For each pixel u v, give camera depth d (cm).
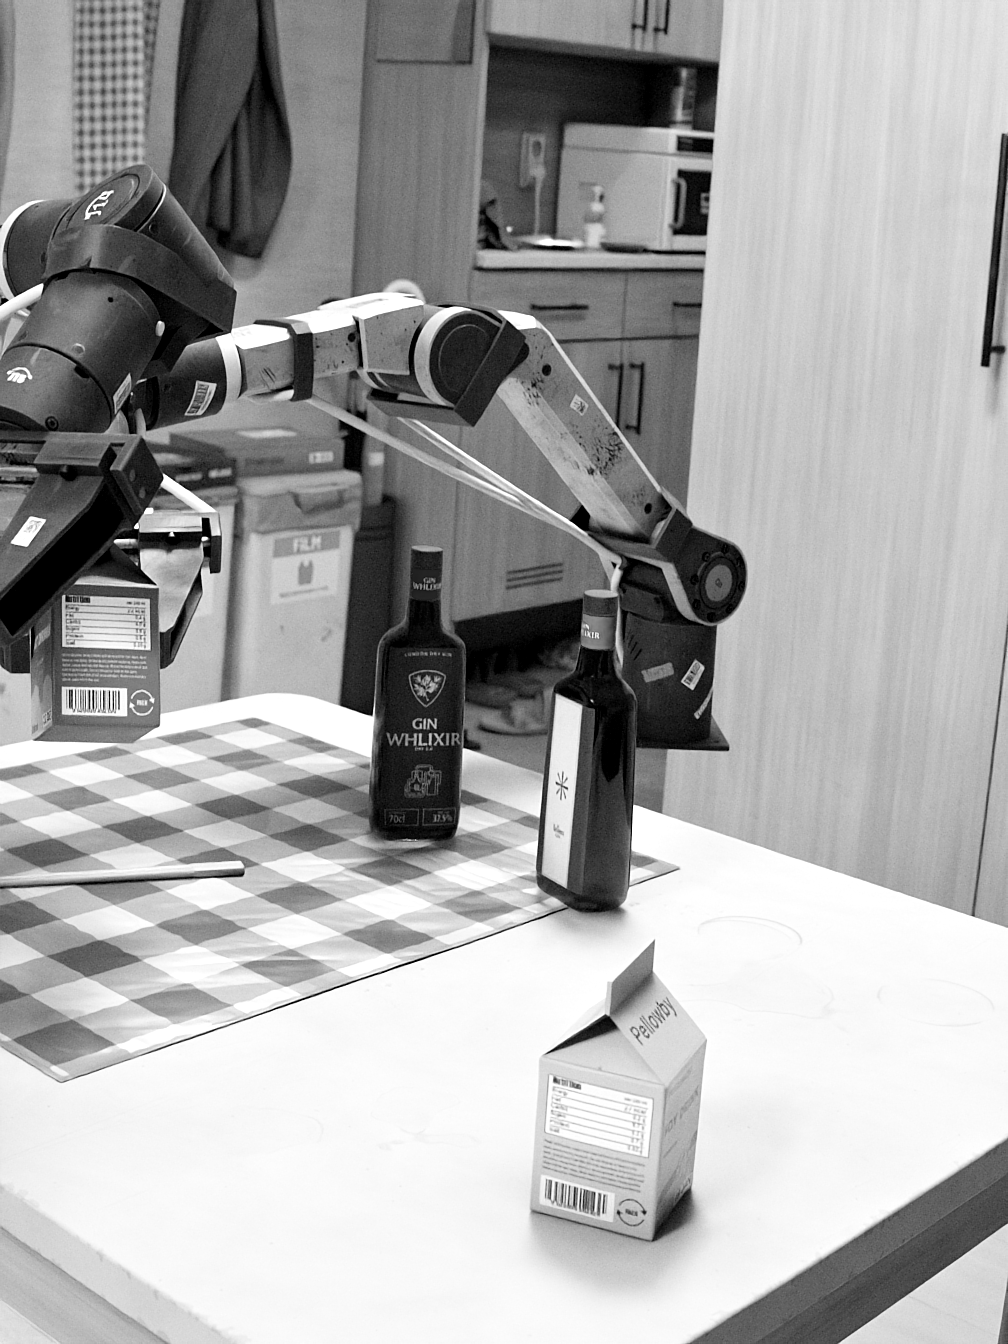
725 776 276.6
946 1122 95.2
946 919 121.5
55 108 365.7
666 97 483.3
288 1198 84.4
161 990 103.7
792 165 257.0
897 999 109.3
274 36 382.3
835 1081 98.9
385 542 421.4
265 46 381.8
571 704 116.8
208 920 113.4
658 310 450.8
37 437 87.6
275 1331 74.6
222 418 410.7
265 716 153.8
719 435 270.2
